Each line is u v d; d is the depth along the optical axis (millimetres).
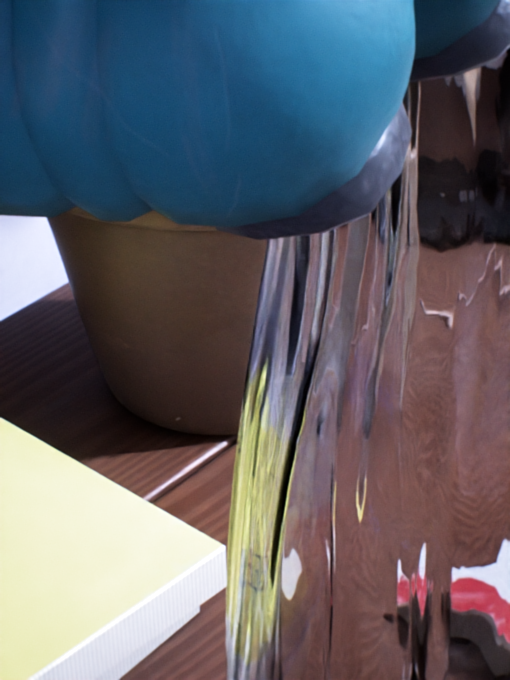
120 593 392
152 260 437
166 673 406
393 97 57
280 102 54
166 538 408
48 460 434
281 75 54
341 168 57
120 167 57
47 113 56
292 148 55
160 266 438
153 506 418
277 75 54
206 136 55
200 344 454
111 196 59
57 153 57
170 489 468
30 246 570
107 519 414
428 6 66
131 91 54
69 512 417
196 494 462
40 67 55
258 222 60
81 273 457
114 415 493
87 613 387
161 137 55
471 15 67
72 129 56
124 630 388
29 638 380
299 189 57
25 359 518
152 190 57
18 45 55
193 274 438
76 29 54
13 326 533
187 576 398
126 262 441
